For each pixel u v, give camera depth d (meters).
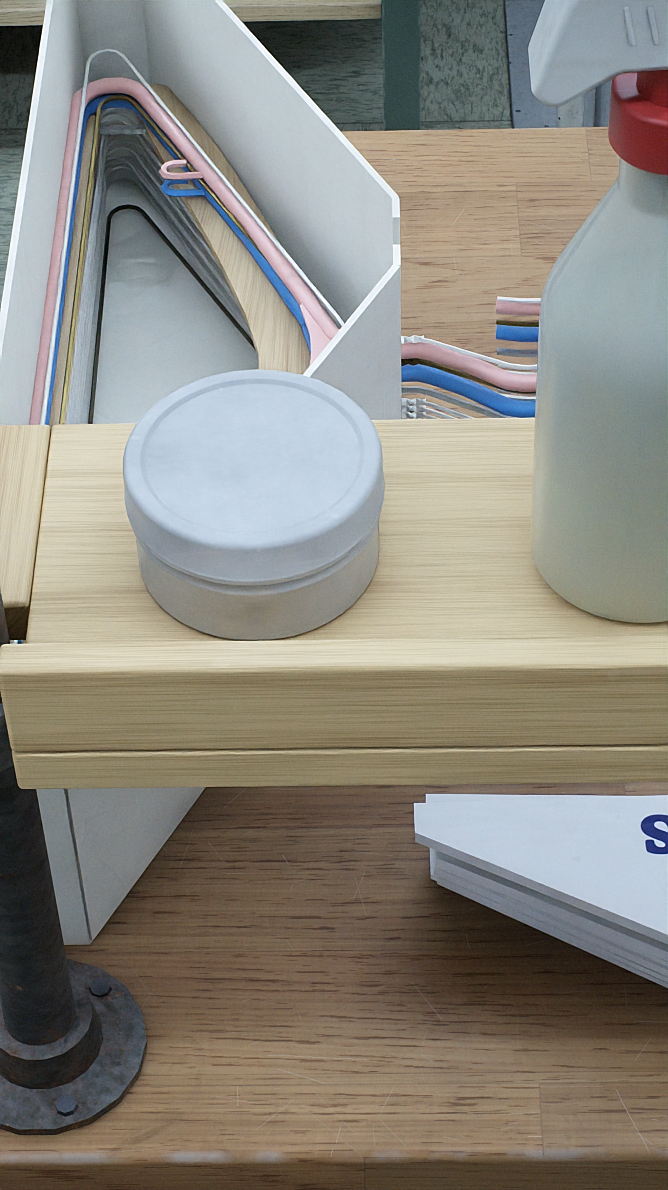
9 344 1.009
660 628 0.774
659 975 0.949
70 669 0.720
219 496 0.757
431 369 1.087
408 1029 0.945
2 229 2.719
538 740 0.740
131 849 0.976
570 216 1.277
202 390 0.788
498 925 0.977
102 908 0.970
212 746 0.743
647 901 0.928
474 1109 0.921
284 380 0.790
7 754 0.792
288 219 1.171
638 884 0.933
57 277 1.127
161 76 1.261
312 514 0.750
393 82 2.668
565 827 0.952
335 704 0.729
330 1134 0.915
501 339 1.107
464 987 0.957
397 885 0.991
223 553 0.743
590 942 0.959
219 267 1.219
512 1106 0.921
